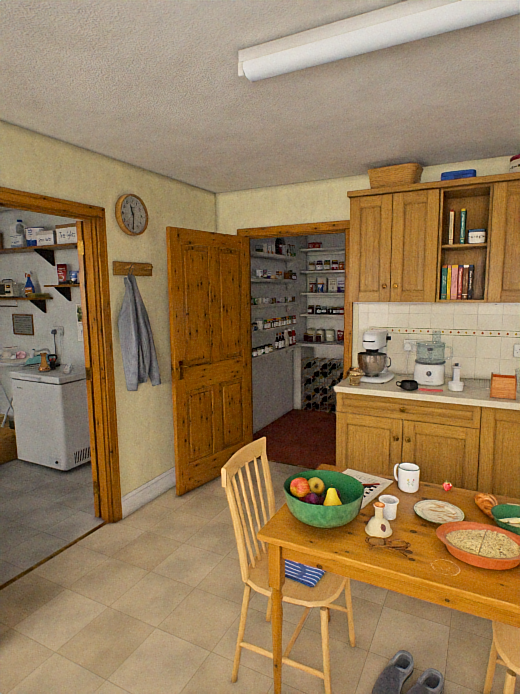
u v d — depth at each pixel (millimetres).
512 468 2525
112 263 2837
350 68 1680
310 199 3476
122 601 2210
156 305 3236
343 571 1378
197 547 2664
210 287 3413
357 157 2833
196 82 1780
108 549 2654
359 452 2936
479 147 2657
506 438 2520
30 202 2295
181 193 3432
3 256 4684
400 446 2804
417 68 1686
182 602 2198
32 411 3820
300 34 1436
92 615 2117
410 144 2586
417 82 1802
